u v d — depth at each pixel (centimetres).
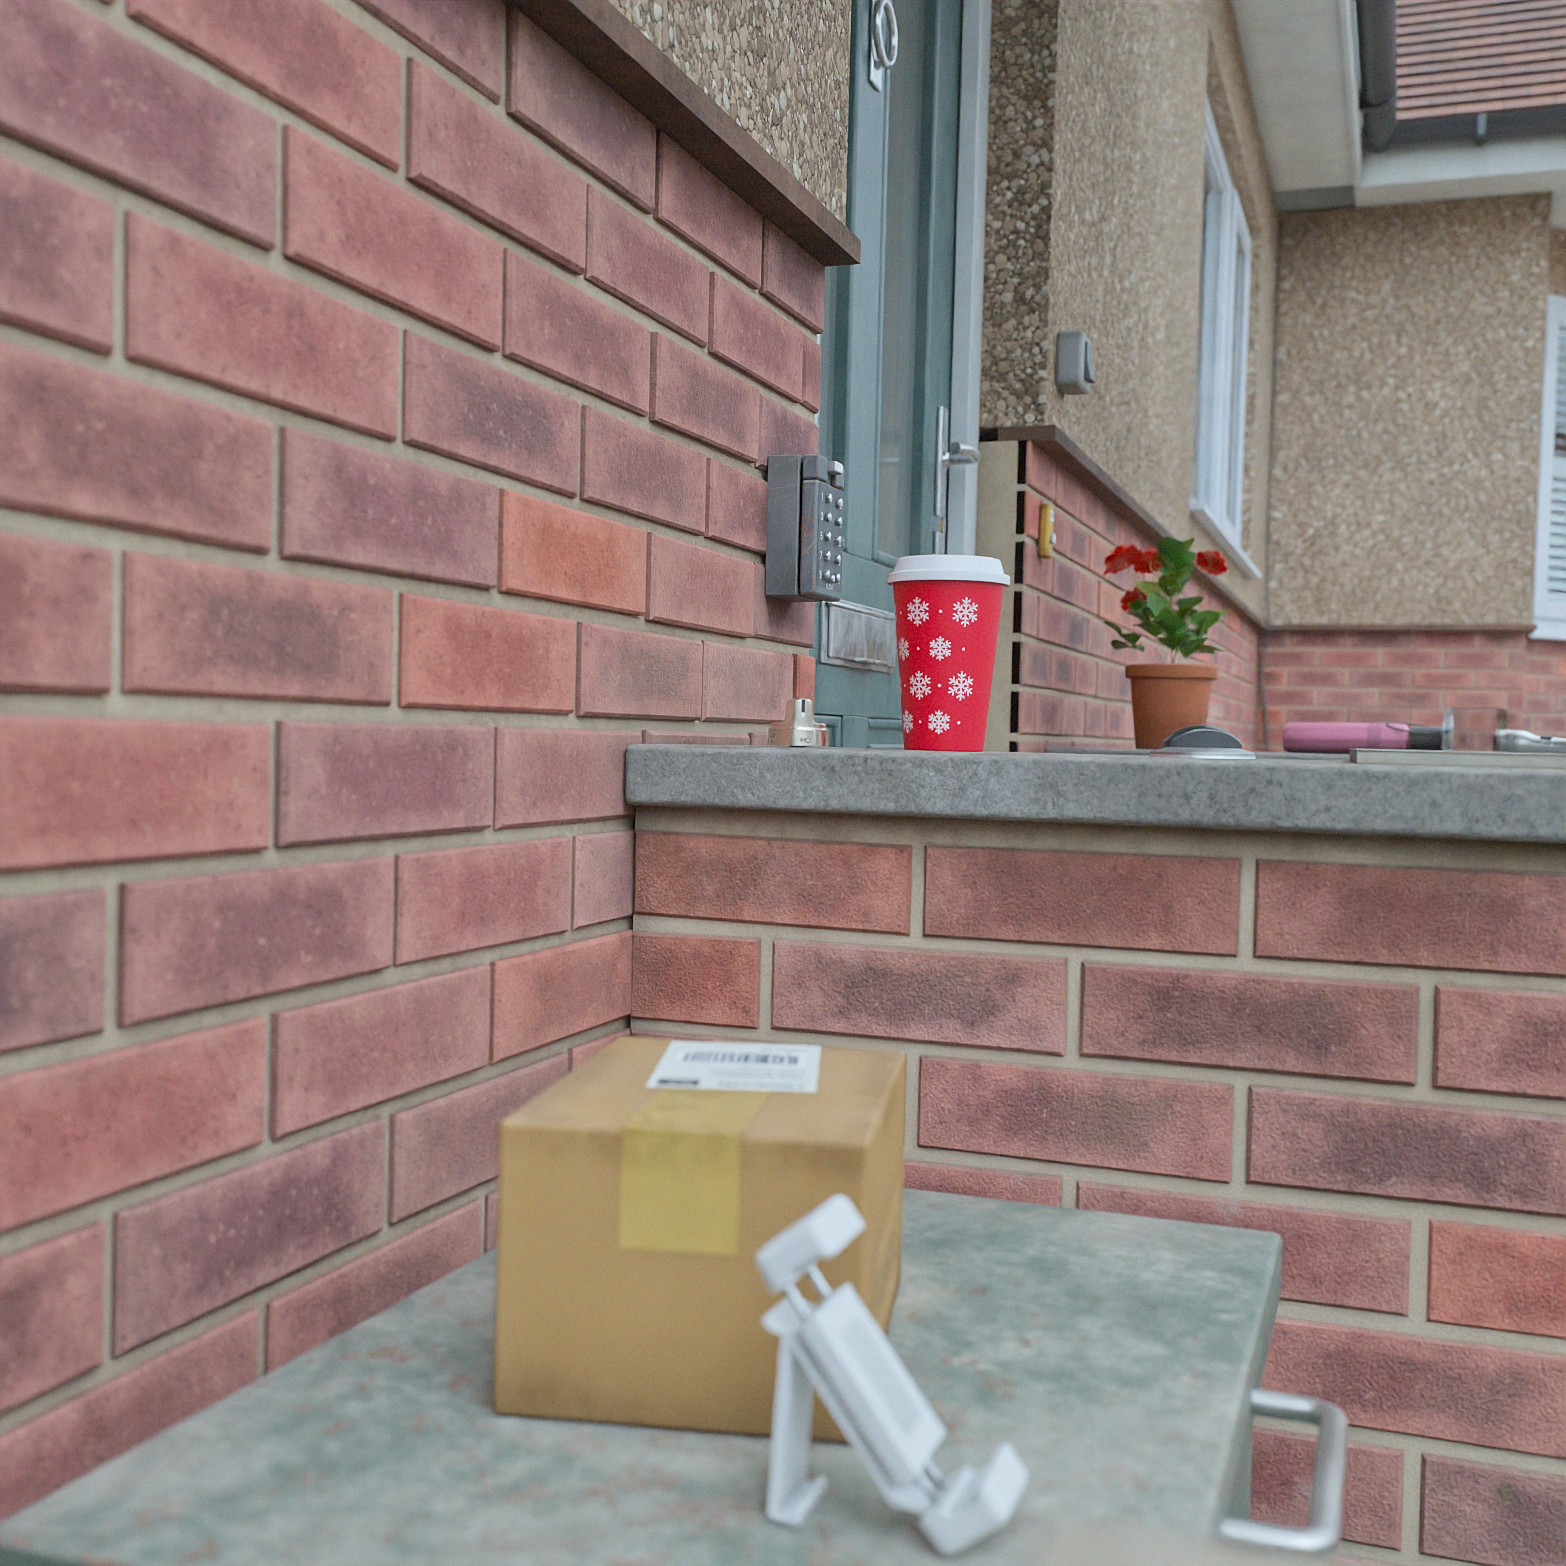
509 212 107.1
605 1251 68.4
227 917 83.7
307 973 90.0
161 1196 80.7
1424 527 642.5
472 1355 76.2
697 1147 67.7
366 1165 96.1
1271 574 661.3
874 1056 84.7
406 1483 63.3
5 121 69.3
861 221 211.0
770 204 145.9
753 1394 67.7
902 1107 84.5
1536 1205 107.4
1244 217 581.6
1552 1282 107.4
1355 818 108.5
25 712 72.0
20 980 71.6
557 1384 68.8
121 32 75.4
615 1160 68.2
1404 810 107.5
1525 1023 107.3
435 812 101.4
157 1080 79.5
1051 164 255.0
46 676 72.1
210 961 82.6
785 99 147.4
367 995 95.4
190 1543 58.4
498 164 105.7
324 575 91.4
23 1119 71.8
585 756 120.1
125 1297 78.2
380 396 94.8
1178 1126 114.8
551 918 116.2
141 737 77.6
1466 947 108.5
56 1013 73.6
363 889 94.6
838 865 122.5
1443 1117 109.1
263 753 85.9
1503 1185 108.0
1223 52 460.3
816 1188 67.1
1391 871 109.9
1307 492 656.2
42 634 71.8
